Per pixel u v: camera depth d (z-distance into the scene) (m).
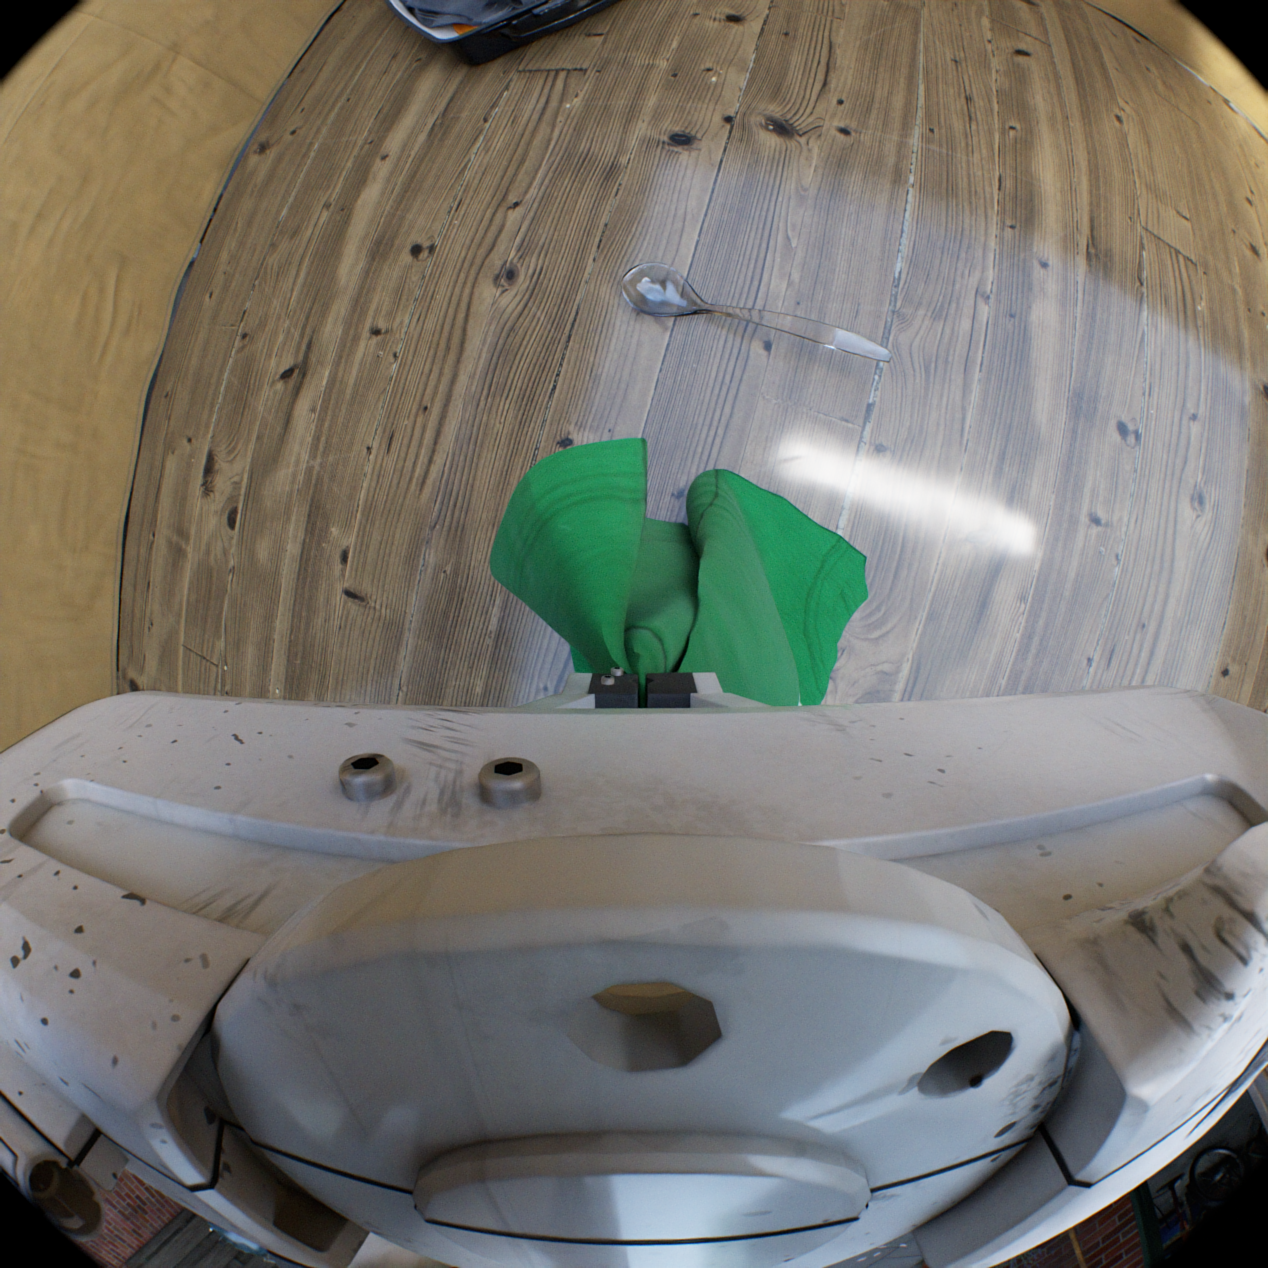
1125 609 0.343
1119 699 0.075
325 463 0.458
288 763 0.063
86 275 0.347
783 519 0.389
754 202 0.363
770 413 0.384
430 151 0.405
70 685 0.487
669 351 0.392
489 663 0.446
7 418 0.320
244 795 0.055
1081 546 0.347
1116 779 0.053
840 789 0.059
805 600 0.384
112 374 0.443
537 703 0.111
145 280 0.430
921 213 0.338
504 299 0.410
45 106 0.143
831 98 0.334
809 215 0.357
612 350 0.400
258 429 0.470
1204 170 0.237
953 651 0.377
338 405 0.449
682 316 0.387
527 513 0.169
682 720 0.078
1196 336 0.291
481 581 0.440
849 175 0.344
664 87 0.359
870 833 0.050
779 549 0.391
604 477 0.166
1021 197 0.314
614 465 0.170
